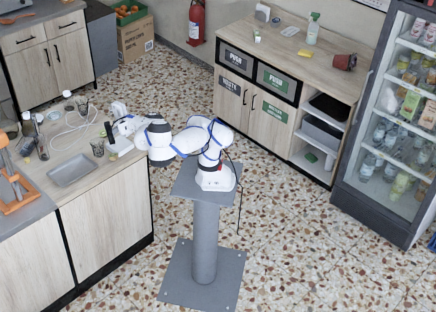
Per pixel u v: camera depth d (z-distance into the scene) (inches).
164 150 84.84
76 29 168.05
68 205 103.25
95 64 190.71
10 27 150.33
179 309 121.74
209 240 114.21
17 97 164.82
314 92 145.91
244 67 151.19
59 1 164.42
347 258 134.96
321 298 125.54
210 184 101.71
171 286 125.83
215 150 95.23
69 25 163.24
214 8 181.52
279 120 150.69
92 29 180.68
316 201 150.12
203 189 101.48
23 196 98.75
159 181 153.96
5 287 102.26
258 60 145.02
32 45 159.12
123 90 189.46
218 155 98.24
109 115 177.68
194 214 110.29
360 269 132.52
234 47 149.92
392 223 132.99
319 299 125.30
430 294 127.93
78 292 122.39
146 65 203.15
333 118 138.08
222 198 100.10
